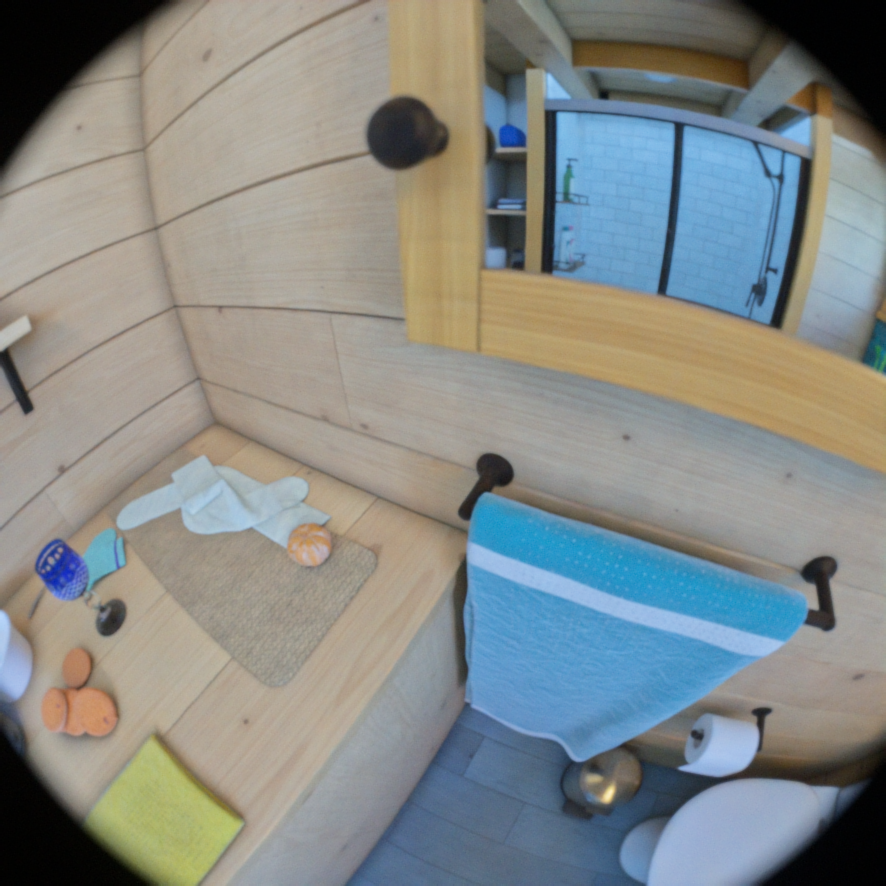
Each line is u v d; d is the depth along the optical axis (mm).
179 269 497
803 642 311
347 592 419
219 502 531
